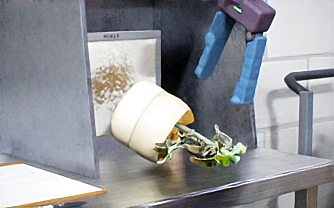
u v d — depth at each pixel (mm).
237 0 1458
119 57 1867
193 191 1436
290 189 1612
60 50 1582
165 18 2014
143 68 1919
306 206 1709
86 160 1552
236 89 1504
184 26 1966
